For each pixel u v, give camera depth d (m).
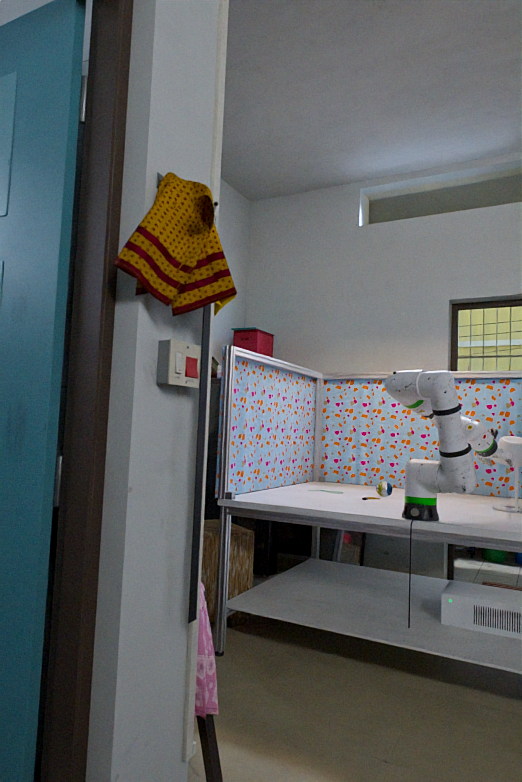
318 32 2.665
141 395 1.056
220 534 2.672
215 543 2.997
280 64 2.908
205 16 1.249
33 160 1.135
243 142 3.714
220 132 1.285
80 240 1.096
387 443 3.631
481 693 2.358
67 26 1.118
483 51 2.751
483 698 2.313
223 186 4.293
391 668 2.570
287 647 2.767
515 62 2.822
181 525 1.173
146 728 1.073
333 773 1.764
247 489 2.986
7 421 1.106
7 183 1.166
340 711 2.156
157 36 1.096
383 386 3.677
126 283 1.068
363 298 4.124
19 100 1.173
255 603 2.724
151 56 1.086
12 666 1.040
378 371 4.022
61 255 1.080
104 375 1.050
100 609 1.031
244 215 4.591
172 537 1.145
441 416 2.097
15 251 1.138
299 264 4.405
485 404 3.367
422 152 3.750
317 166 4.007
